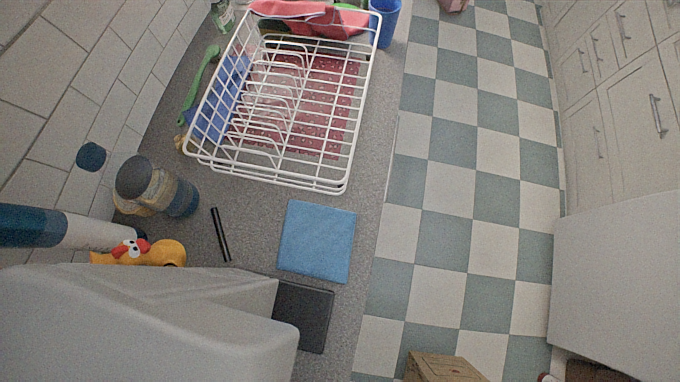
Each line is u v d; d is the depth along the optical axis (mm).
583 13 1413
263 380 136
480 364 1254
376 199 566
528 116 1675
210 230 545
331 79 649
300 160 565
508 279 1381
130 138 565
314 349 463
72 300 123
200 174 580
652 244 801
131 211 493
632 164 1010
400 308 1345
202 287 249
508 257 1415
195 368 116
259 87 643
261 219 553
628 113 1060
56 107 379
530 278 1380
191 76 658
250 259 529
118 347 117
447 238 1447
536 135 1635
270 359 143
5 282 125
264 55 672
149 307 138
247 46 683
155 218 550
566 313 1125
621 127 1090
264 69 613
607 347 874
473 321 1321
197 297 208
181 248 515
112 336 118
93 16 403
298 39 689
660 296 752
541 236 1447
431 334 1306
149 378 113
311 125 613
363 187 573
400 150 1592
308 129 610
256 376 129
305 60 666
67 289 125
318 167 563
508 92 1726
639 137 993
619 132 1099
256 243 539
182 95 641
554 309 1215
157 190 417
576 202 1335
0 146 327
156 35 560
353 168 585
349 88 642
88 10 393
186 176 578
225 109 606
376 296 1362
